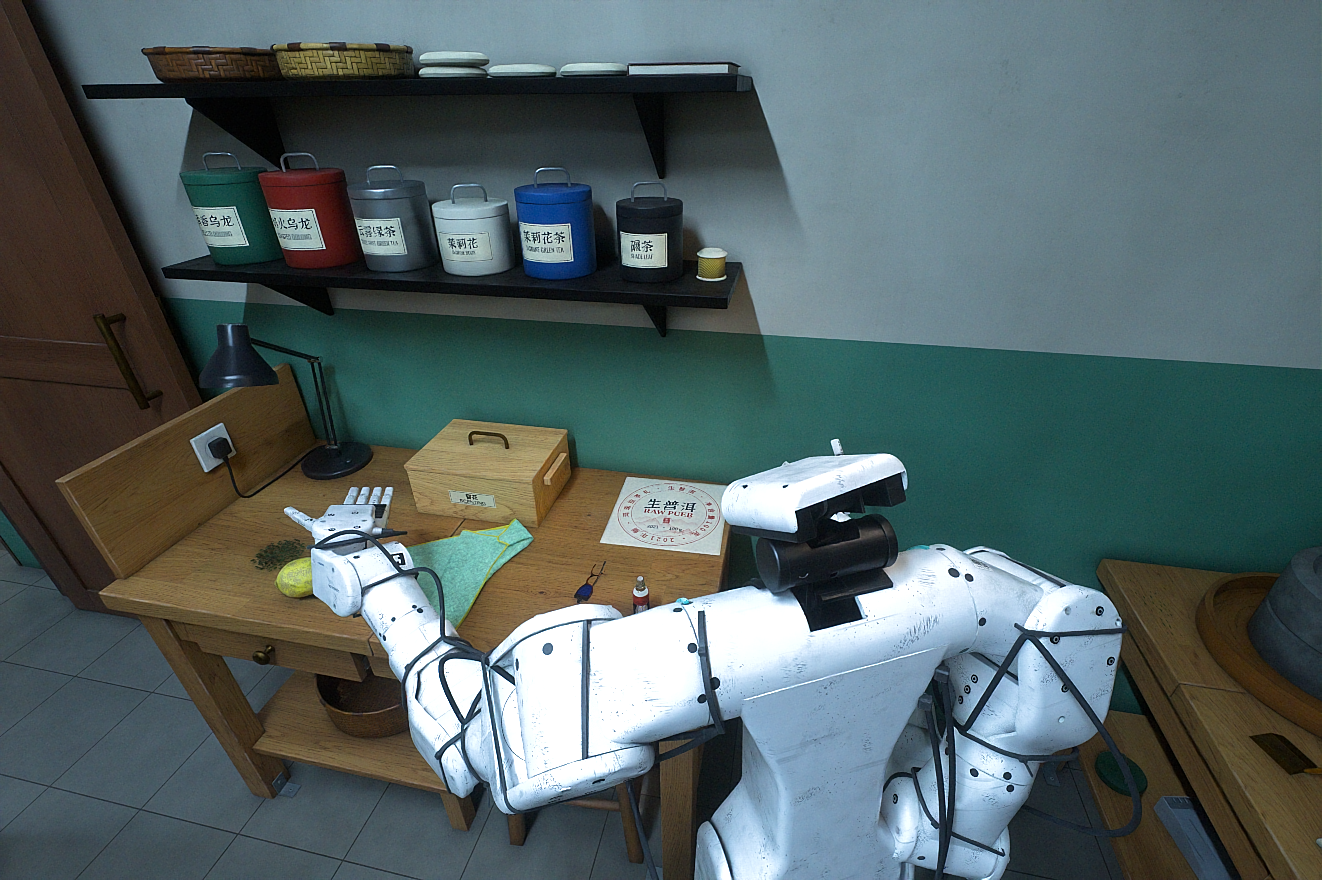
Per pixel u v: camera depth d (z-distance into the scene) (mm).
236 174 1168
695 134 1114
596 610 522
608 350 1375
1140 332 1128
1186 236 1037
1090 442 1253
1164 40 917
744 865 613
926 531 1444
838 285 1198
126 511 1202
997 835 617
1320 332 1068
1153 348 1138
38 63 1174
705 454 1463
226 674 1405
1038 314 1149
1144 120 970
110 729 1765
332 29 1152
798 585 493
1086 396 1208
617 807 1366
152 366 1494
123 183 1416
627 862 1447
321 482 1511
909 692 531
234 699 1433
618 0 1035
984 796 585
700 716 471
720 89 862
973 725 596
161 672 1937
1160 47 922
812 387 1318
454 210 1082
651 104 1016
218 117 1140
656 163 1104
